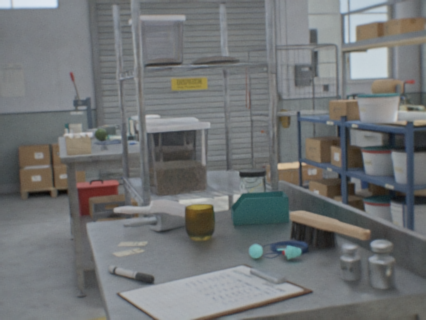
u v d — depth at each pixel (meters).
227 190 2.167
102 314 3.691
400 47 9.458
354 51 6.116
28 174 7.732
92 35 8.237
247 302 1.152
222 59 2.069
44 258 4.982
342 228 1.441
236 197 7.264
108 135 5.234
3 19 8.031
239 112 8.878
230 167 2.649
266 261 1.427
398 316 1.170
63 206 7.177
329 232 1.517
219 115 8.812
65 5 8.199
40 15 8.136
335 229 1.465
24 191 7.721
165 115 8.638
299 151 6.084
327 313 1.131
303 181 6.860
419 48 9.538
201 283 1.273
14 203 7.510
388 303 1.160
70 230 5.935
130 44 8.400
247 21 8.760
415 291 1.186
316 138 5.957
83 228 5.074
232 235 1.684
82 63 8.333
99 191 5.771
